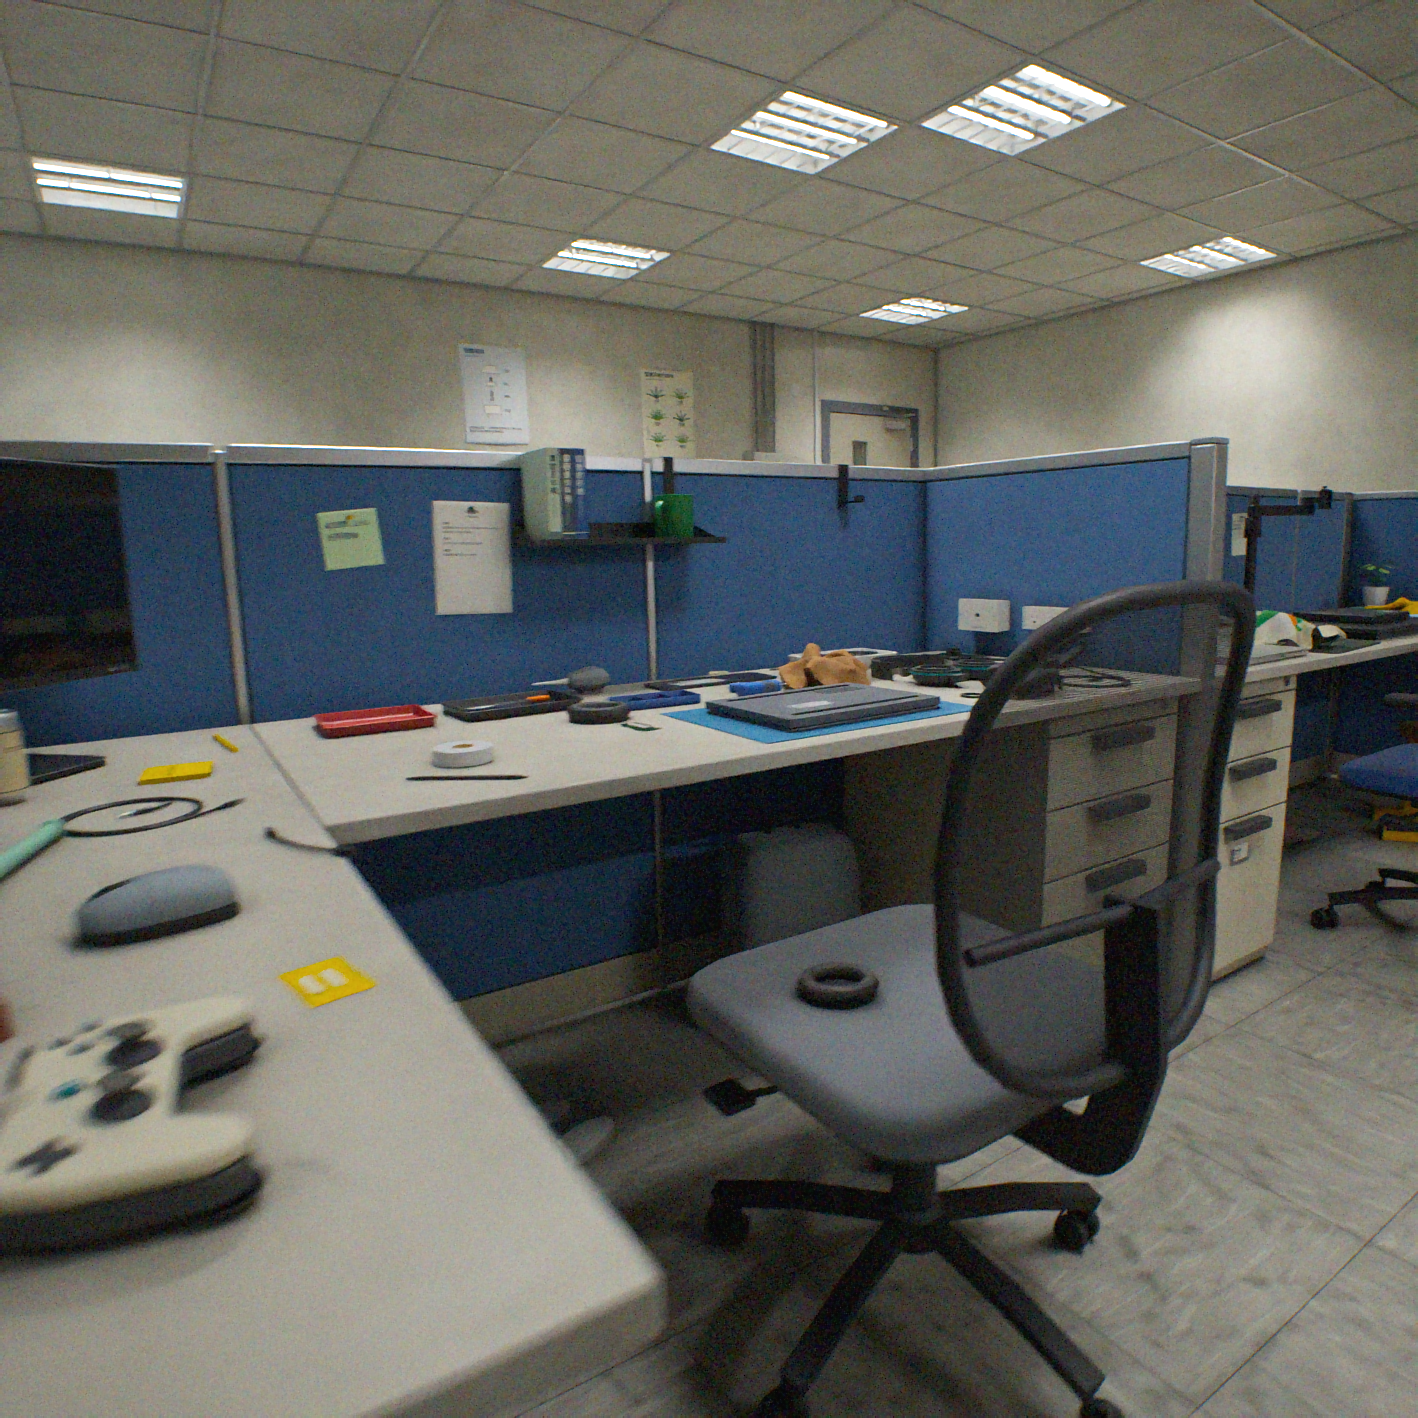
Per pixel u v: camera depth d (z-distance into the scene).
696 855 2.089
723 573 2.033
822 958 1.230
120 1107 0.376
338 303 5.104
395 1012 0.531
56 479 1.193
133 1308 0.314
